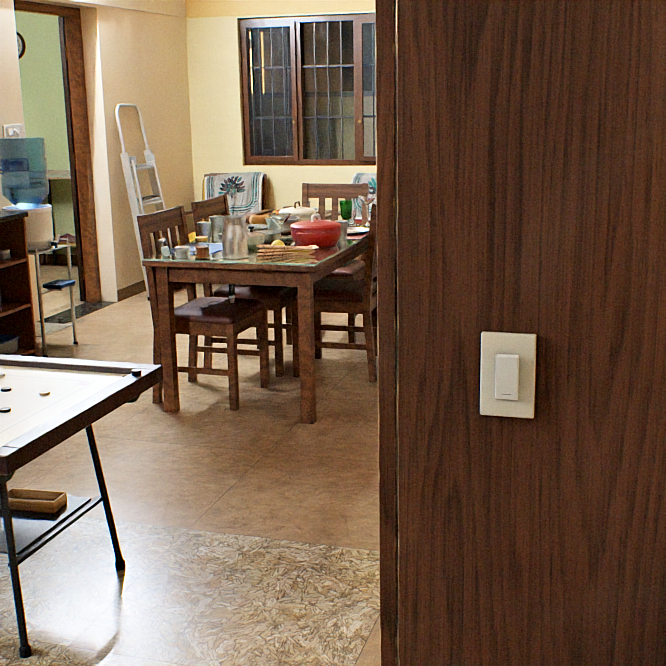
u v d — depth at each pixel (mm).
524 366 912
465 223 903
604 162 856
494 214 894
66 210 9069
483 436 945
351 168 8206
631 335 883
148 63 7743
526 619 975
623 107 842
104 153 7213
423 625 1010
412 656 1022
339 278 5936
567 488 933
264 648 2770
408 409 961
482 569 977
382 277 939
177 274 4676
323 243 4846
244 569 3232
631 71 833
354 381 5304
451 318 927
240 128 8406
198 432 4551
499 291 908
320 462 4153
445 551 984
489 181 888
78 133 7168
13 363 3320
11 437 2625
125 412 4859
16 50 6106
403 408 962
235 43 8248
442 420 953
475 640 997
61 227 9125
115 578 3189
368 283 5166
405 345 947
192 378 5338
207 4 8228
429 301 930
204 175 8461
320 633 2841
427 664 1019
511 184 883
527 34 851
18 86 6144
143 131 7616
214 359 5798
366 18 7923
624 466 912
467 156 889
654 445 900
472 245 906
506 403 925
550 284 894
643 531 921
